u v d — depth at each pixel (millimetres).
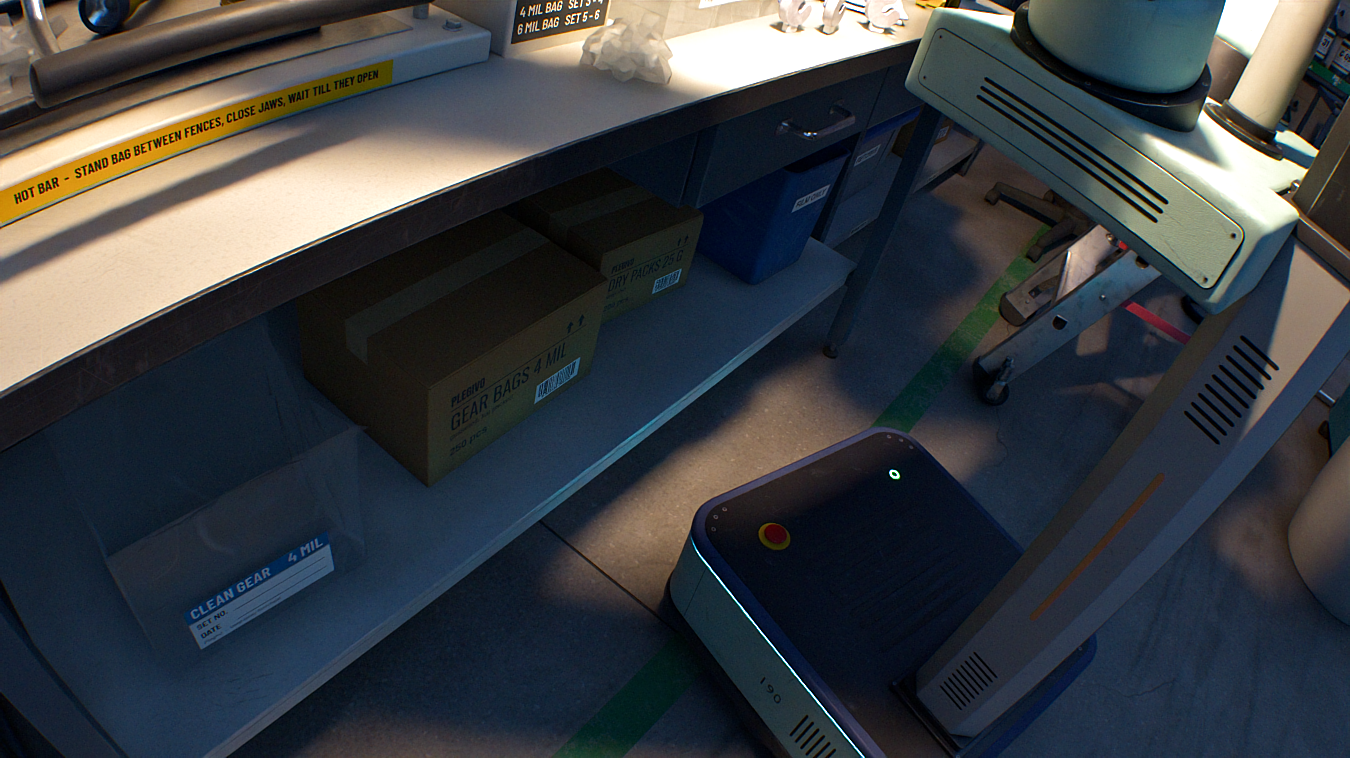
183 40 334
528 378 1187
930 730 970
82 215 388
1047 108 546
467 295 1126
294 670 868
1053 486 1783
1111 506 706
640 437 1315
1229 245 462
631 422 1300
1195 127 567
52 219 379
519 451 1204
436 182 482
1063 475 1820
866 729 962
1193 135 542
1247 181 498
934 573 1177
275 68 500
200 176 437
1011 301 2226
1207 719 1362
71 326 328
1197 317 2613
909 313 2167
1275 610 1632
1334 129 479
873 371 1941
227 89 467
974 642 890
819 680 1005
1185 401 621
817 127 1003
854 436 1363
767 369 1855
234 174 446
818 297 1706
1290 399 548
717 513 1175
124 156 413
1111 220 532
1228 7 684
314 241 417
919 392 1922
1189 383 615
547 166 546
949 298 2278
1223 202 459
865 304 2147
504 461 1183
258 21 364
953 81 605
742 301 1609
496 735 1107
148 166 434
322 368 1146
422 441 1057
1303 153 685
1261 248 448
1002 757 1240
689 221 1466
